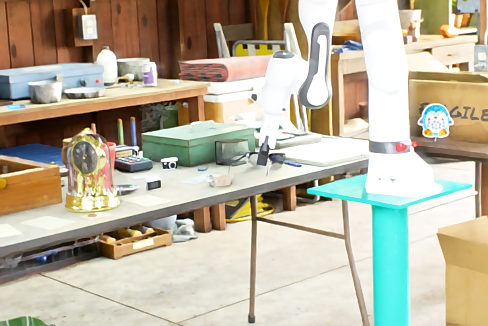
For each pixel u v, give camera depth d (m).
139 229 5.128
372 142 2.813
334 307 4.021
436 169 6.647
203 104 5.153
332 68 5.868
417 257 4.659
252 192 2.853
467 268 3.625
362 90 7.044
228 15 6.116
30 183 2.679
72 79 4.834
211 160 3.233
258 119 3.576
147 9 5.687
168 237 5.049
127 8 5.590
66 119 5.342
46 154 4.794
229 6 6.106
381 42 2.723
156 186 2.869
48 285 4.485
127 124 5.677
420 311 3.929
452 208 5.564
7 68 5.121
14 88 4.636
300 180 2.984
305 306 4.049
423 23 7.070
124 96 4.740
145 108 5.694
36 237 2.390
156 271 4.624
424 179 2.761
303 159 3.154
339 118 5.890
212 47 6.050
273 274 4.497
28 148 4.993
